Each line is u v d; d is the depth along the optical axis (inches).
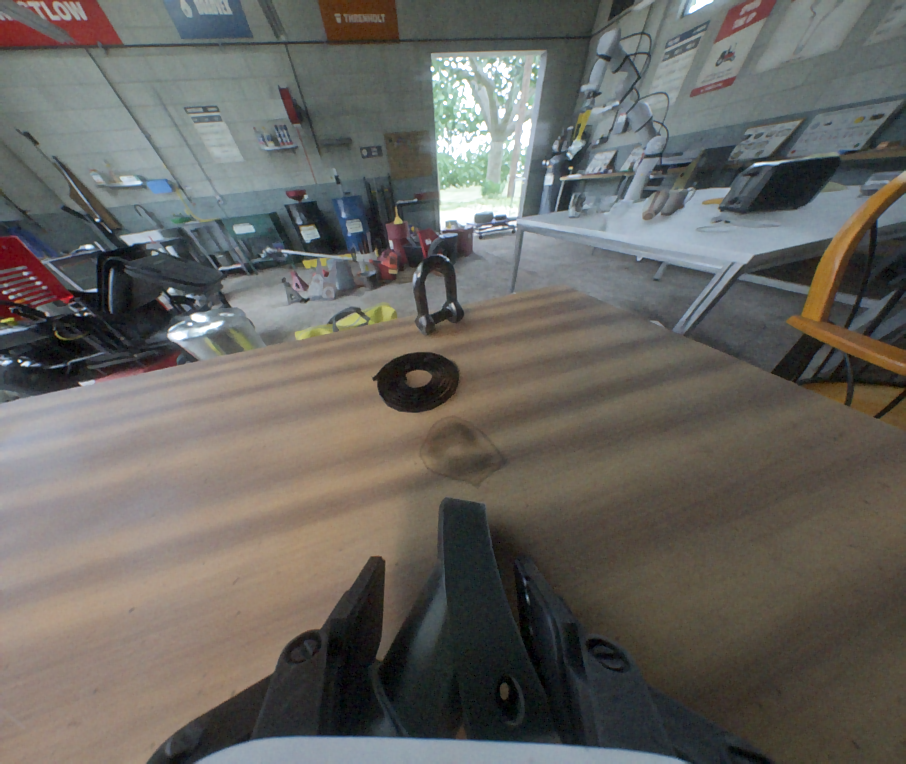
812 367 48.92
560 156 171.46
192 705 3.56
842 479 5.06
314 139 143.37
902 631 3.46
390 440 6.98
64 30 96.52
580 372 8.50
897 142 70.00
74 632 4.33
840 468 5.24
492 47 139.27
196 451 7.36
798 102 87.79
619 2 130.20
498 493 5.52
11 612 4.65
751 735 2.96
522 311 12.71
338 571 4.66
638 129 55.53
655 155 56.59
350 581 4.52
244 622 4.22
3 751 3.40
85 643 4.20
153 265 54.68
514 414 7.29
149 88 116.19
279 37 117.09
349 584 4.49
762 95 94.70
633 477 5.51
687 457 5.75
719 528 4.61
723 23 99.18
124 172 131.10
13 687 3.87
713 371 7.90
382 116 145.12
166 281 53.83
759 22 91.18
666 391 7.43
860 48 75.48
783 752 2.86
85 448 7.92
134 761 3.24
